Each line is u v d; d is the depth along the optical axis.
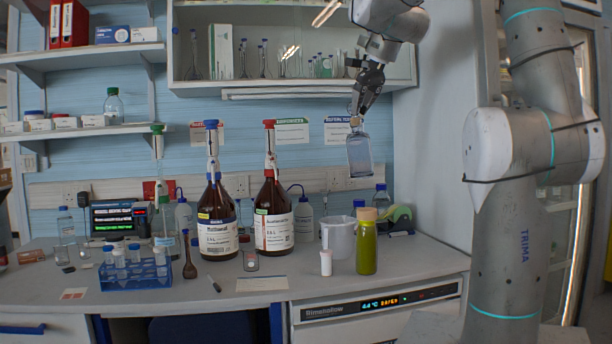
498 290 0.465
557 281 1.416
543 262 0.447
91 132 1.254
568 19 1.102
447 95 1.263
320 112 1.701
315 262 1.181
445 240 1.321
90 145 1.513
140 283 1.013
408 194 1.604
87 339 0.889
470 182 0.492
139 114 1.545
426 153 1.436
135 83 1.530
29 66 1.280
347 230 1.168
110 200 1.449
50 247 1.340
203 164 1.619
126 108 1.531
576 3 1.103
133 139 1.549
